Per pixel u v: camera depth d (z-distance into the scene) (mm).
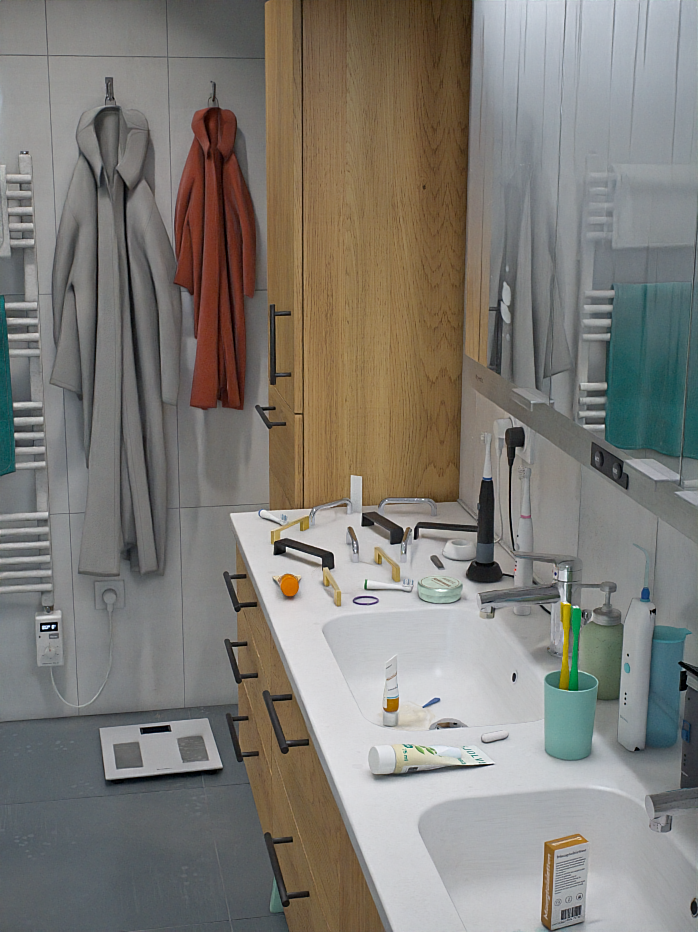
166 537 3801
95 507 3620
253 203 3623
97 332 3544
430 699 2215
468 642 2286
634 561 2009
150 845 3199
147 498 3681
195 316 3624
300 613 2269
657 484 1560
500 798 1676
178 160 3559
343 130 2705
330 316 2791
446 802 1659
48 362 3621
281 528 2641
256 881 3052
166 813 3345
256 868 3105
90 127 3430
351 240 2762
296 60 2656
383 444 2881
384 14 2666
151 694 3906
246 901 2975
